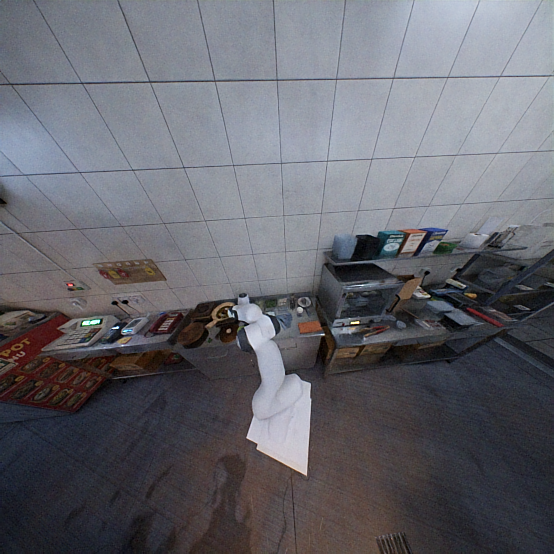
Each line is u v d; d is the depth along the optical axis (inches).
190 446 42.27
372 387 52.84
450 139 29.54
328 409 48.01
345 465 37.82
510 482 34.38
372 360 55.39
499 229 45.00
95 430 46.47
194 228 35.87
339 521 31.33
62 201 29.88
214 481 36.71
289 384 22.20
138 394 54.85
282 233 38.92
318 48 21.26
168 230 35.59
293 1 18.84
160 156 26.99
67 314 50.14
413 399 49.15
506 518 30.67
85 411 51.05
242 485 35.97
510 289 43.57
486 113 27.56
